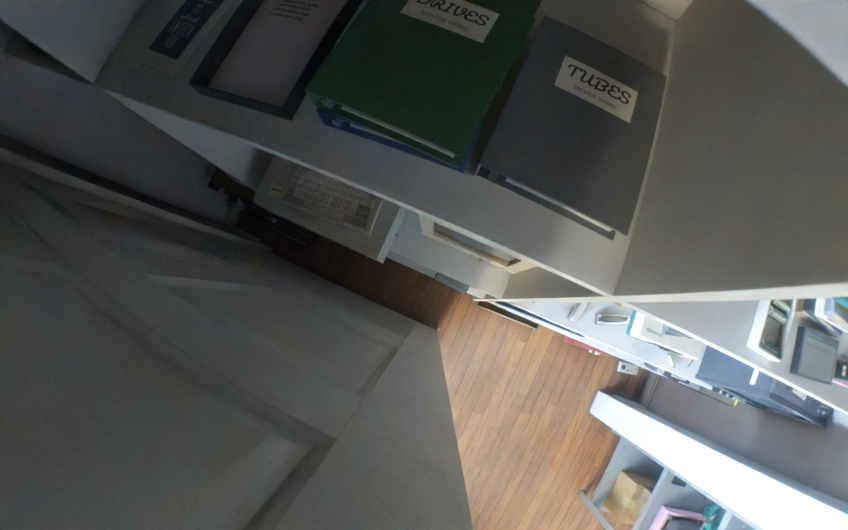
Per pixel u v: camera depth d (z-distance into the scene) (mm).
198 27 420
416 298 1812
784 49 181
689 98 332
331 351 509
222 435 185
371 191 392
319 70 333
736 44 252
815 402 646
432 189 386
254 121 398
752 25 227
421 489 226
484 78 330
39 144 654
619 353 1361
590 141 357
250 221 1867
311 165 390
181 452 149
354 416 309
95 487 94
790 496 522
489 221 381
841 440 586
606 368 1759
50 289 205
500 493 1681
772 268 163
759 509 587
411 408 403
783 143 175
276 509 148
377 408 356
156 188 1204
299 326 565
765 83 203
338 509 167
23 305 161
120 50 422
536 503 1669
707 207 251
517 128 358
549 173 352
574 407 1736
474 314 1801
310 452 225
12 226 242
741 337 362
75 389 136
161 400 181
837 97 127
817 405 635
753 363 357
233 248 1184
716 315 366
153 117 580
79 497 84
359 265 1834
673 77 389
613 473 1544
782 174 172
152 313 291
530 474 1692
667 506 1147
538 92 364
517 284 900
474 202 384
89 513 81
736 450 978
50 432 100
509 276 1043
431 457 288
